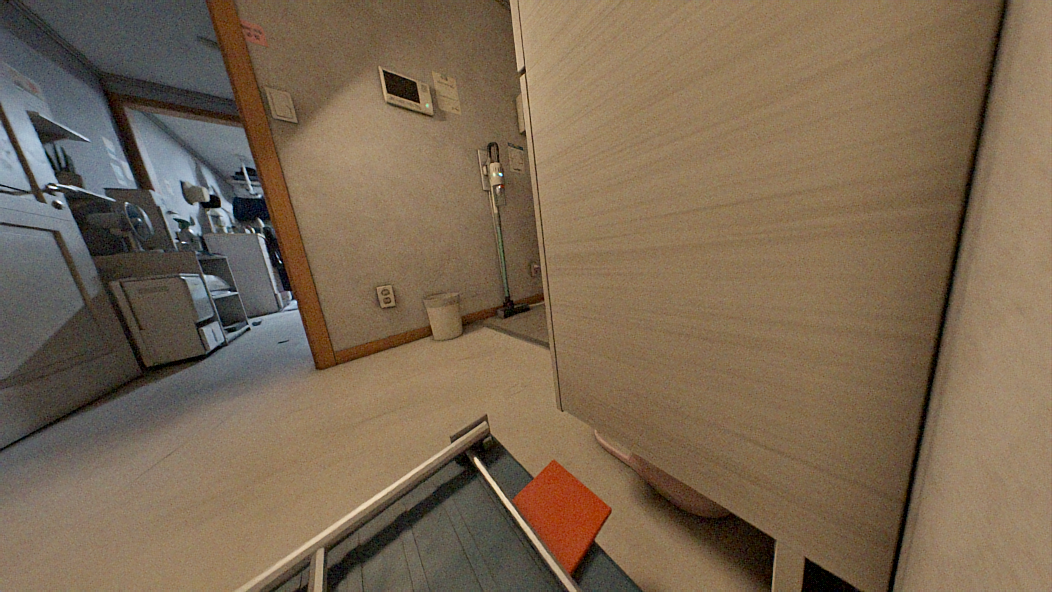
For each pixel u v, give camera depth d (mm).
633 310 277
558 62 286
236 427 737
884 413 155
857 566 179
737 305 202
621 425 325
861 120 140
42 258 988
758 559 318
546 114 315
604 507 275
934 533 130
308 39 1029
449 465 365
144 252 1542
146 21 1555
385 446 591
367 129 1185
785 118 162
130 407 946
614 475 453
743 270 195
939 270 132
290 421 737
